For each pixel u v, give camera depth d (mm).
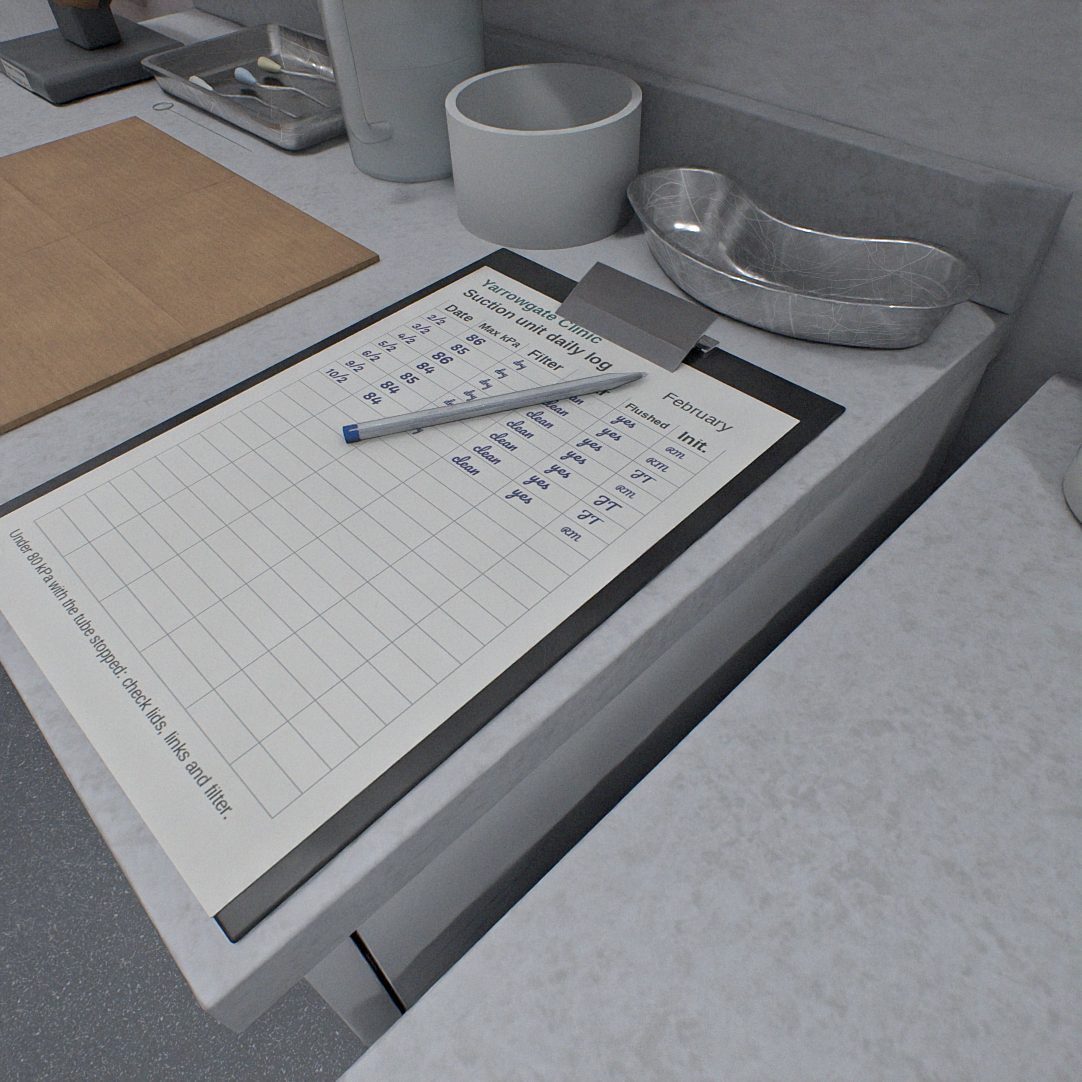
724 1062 218
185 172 572
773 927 241
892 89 418
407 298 448
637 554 312
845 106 440
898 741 280
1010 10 363
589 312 422
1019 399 455
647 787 273
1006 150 394
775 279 438
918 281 411
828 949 236
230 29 819
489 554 315
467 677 277
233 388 397
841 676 299
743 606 362
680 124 501
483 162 458
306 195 549
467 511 332
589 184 461
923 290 411
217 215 524
